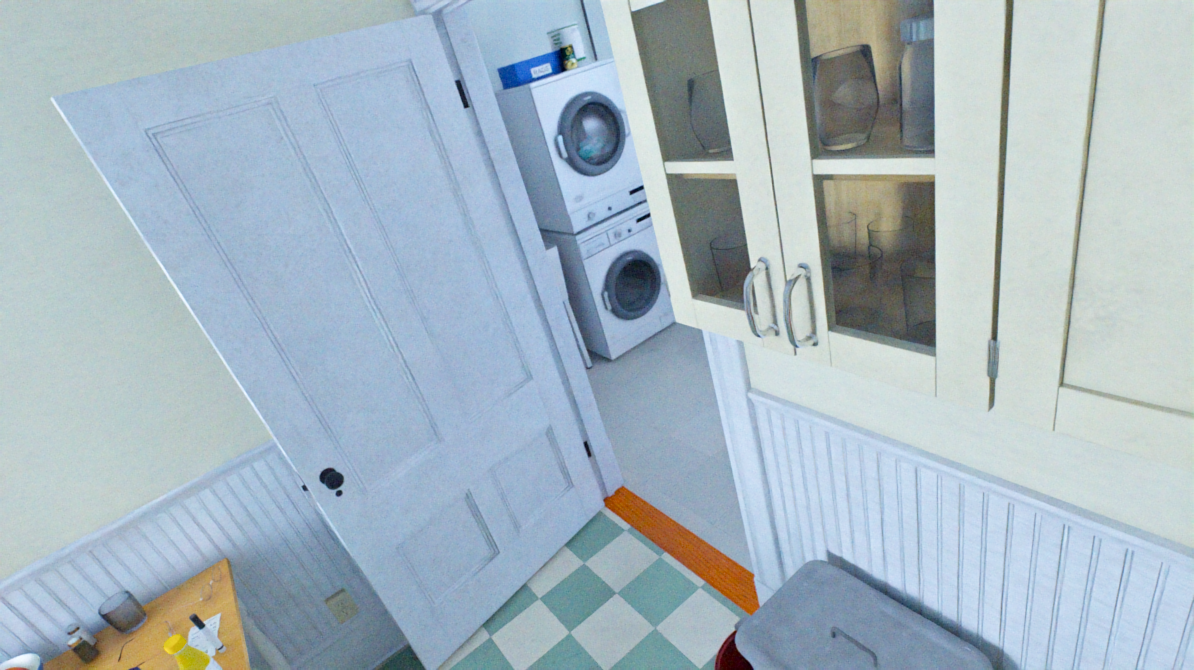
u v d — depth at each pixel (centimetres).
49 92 144.2
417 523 206.2
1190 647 90.9
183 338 172.1
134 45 151.0
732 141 73.3
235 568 195.5
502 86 372.5
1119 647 100.6
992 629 121.6
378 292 183.6
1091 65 43.6
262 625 205.0
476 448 218.8
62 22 142.7
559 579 245.4
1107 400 53.7
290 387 169.8
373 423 190.4
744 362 143.0
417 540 208.7
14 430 155.5
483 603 232.8
